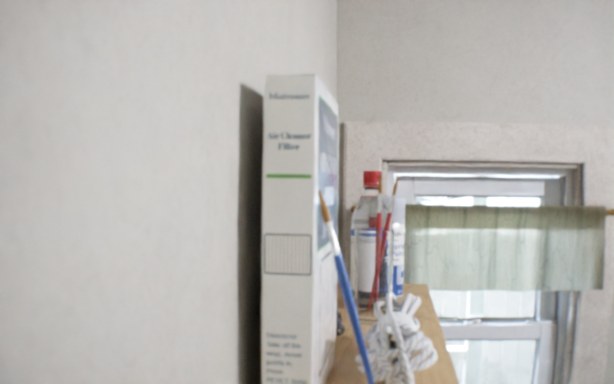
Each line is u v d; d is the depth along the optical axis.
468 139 1.398
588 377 1.351
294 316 0.537
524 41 1.392
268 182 0.540
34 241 0.221
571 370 1.374
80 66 0.255
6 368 0.197
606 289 1.344
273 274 0.539
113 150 0.292
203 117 0.437
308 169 0.534
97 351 0.272
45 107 0.228
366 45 1.450
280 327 0.539
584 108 1.370
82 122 0.259
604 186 1.347
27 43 0.211
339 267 0.541
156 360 0.347
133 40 0.310
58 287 0.239
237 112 0.534
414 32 1.432
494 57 1.404
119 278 0.300
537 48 1.387
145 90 0.330
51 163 0.234
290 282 0.537
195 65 0.415
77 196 0.256
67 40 0.242
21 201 0.212
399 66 1.438
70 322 0.248
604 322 1.344
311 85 0.534
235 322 0.533
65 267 0.245
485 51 1.407
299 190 0.535
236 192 0.535
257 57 0.608
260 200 0.633
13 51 0.202
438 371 0.698
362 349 0.546
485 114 1.408
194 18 0.409
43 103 0.226
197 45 0.418
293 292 0.537
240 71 0.541
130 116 0.311
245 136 0.565
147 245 0.337
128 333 0.309
